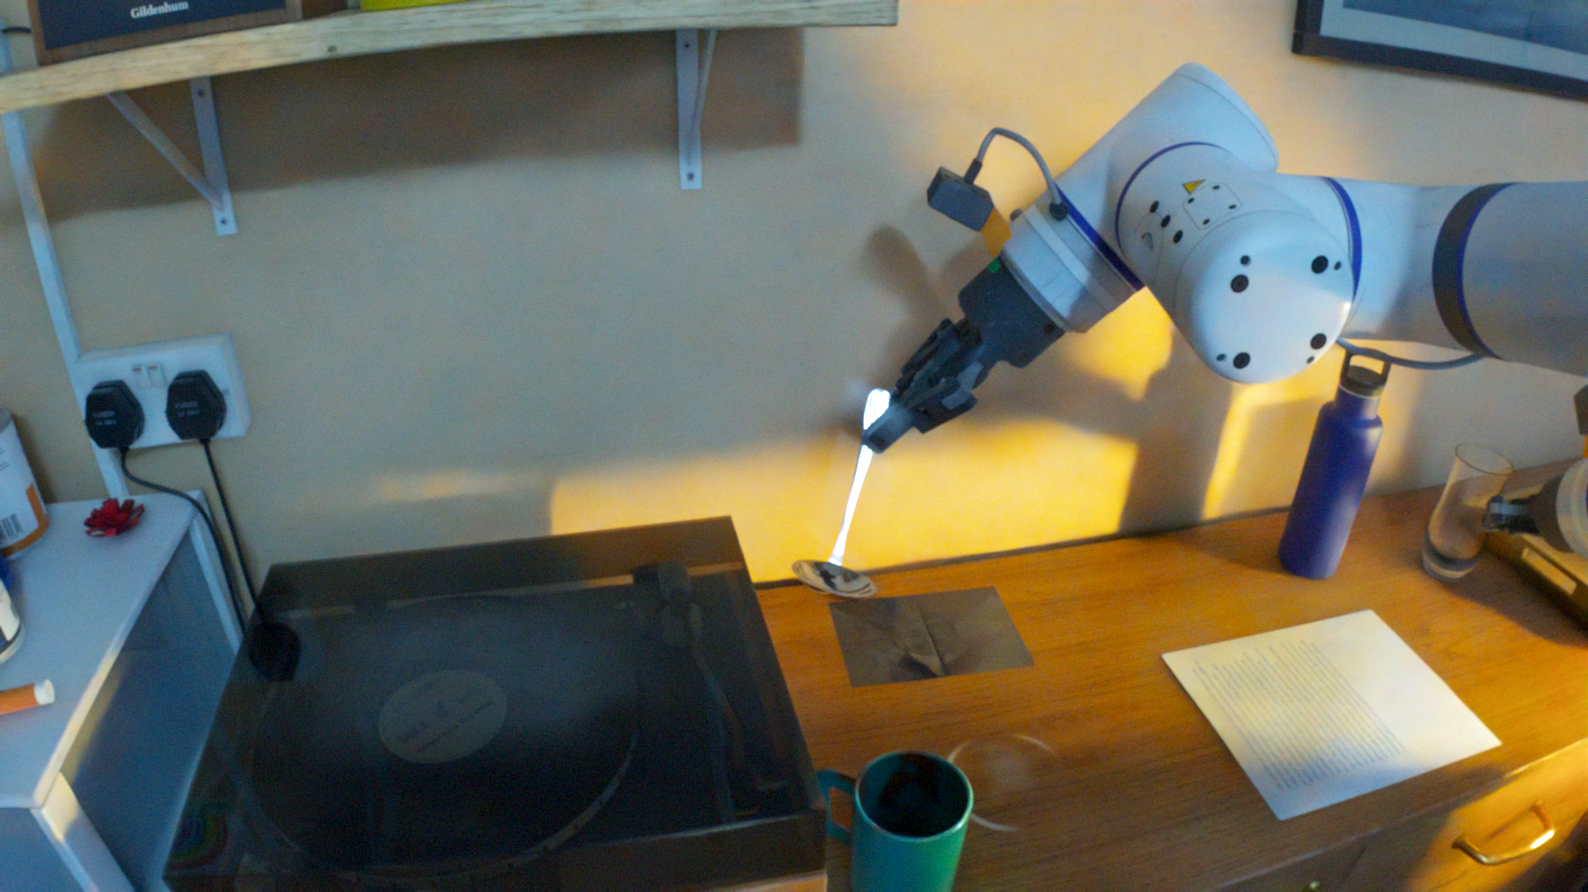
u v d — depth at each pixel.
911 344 0.889
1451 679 0.795
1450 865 0.766
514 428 0.849
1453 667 0.810
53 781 0.488
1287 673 0.822
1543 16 0.832
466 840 0.566
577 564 0.931
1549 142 0.928
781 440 0.910
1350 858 0.686
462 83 0.701
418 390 0.813
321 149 0.700
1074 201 0.608
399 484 0.851
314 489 0.836
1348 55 0.811
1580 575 0.856
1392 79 0.851
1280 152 0.868
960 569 0.992
